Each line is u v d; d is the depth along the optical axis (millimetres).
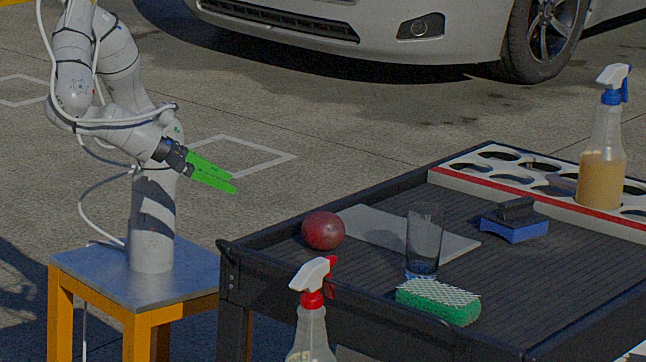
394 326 2420
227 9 6910
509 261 2684
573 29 6948
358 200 2924
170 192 3002
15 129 5959
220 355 2706
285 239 2768
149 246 3018
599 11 7131
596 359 2417
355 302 2467
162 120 2594
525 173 3083
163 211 3001
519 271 2641
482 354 2311
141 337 2900
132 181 3014
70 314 3134
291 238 2765
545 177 3059
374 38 6412
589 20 7074
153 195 2987
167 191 2993
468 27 6402
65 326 3134
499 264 2668
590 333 2377
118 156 5665
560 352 2309
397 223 2836
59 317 3119
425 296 2427
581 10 6954
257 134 5978
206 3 7023
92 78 2624
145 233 3013
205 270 3056
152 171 2967
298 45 6713
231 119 6168
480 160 3155
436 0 6308
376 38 6409
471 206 2953
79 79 2594
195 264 3086
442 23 6378
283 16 6689
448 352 2355
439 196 3008
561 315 2463
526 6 6538
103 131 2608
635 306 2490
